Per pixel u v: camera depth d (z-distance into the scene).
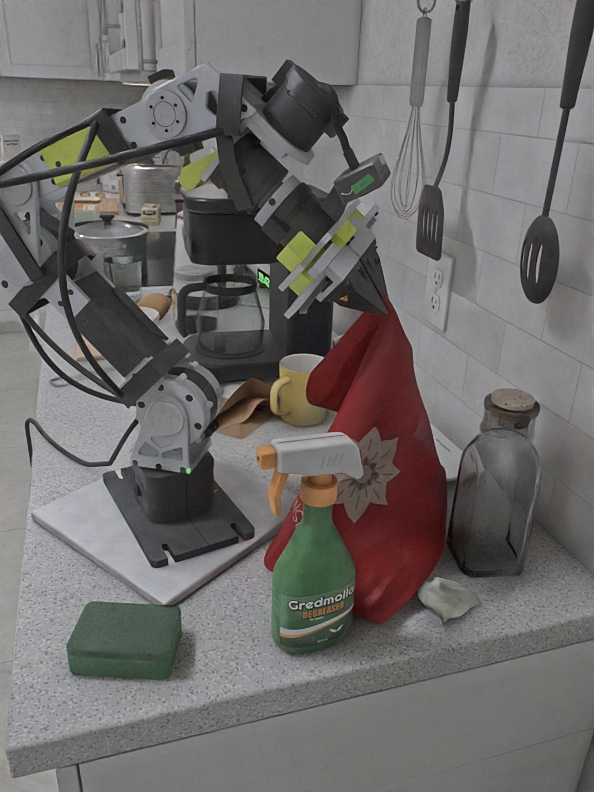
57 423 1.068
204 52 1.190
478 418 0.974
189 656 0.642
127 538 0.784
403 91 1.097
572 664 0.737
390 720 0.681
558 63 0.760
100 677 0.615
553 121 0.762
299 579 0.611
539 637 0.699
